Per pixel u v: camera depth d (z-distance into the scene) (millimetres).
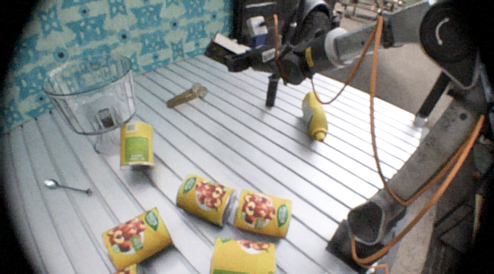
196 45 1055
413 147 668
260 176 546
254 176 545
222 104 775
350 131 707
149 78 896
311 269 389
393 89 2878
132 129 489
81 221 427
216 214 402
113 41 755
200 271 376
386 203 291
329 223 462
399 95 2762
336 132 698
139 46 842
